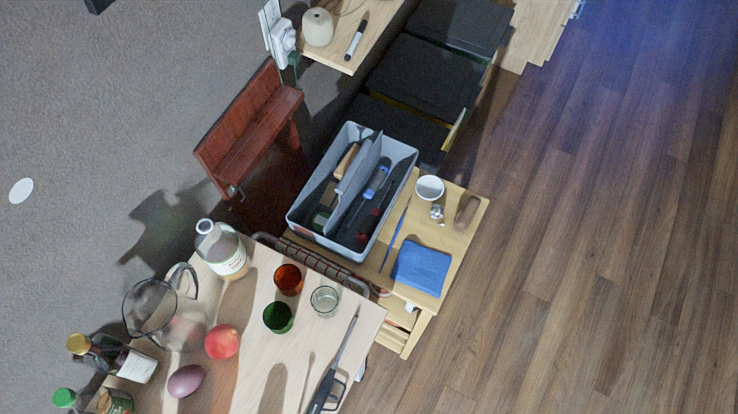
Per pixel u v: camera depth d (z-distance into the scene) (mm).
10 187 668
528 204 2163
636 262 2045
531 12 2145
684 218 2135
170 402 984
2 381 816
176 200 1085
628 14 2690
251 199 1324
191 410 978
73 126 729
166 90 893
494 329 1924
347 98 1829
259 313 1065
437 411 1793
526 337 1910
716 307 1957
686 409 1785
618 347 1891
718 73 2510
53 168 728
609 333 1915
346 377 1008
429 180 1288
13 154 649
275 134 1164
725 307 1957
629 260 2049
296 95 1201
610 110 2390
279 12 1119
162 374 1008
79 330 959
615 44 2585
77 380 1023
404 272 1174
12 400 859
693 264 2040
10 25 568
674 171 2241
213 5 905
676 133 2336
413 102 1763
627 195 2184
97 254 915
